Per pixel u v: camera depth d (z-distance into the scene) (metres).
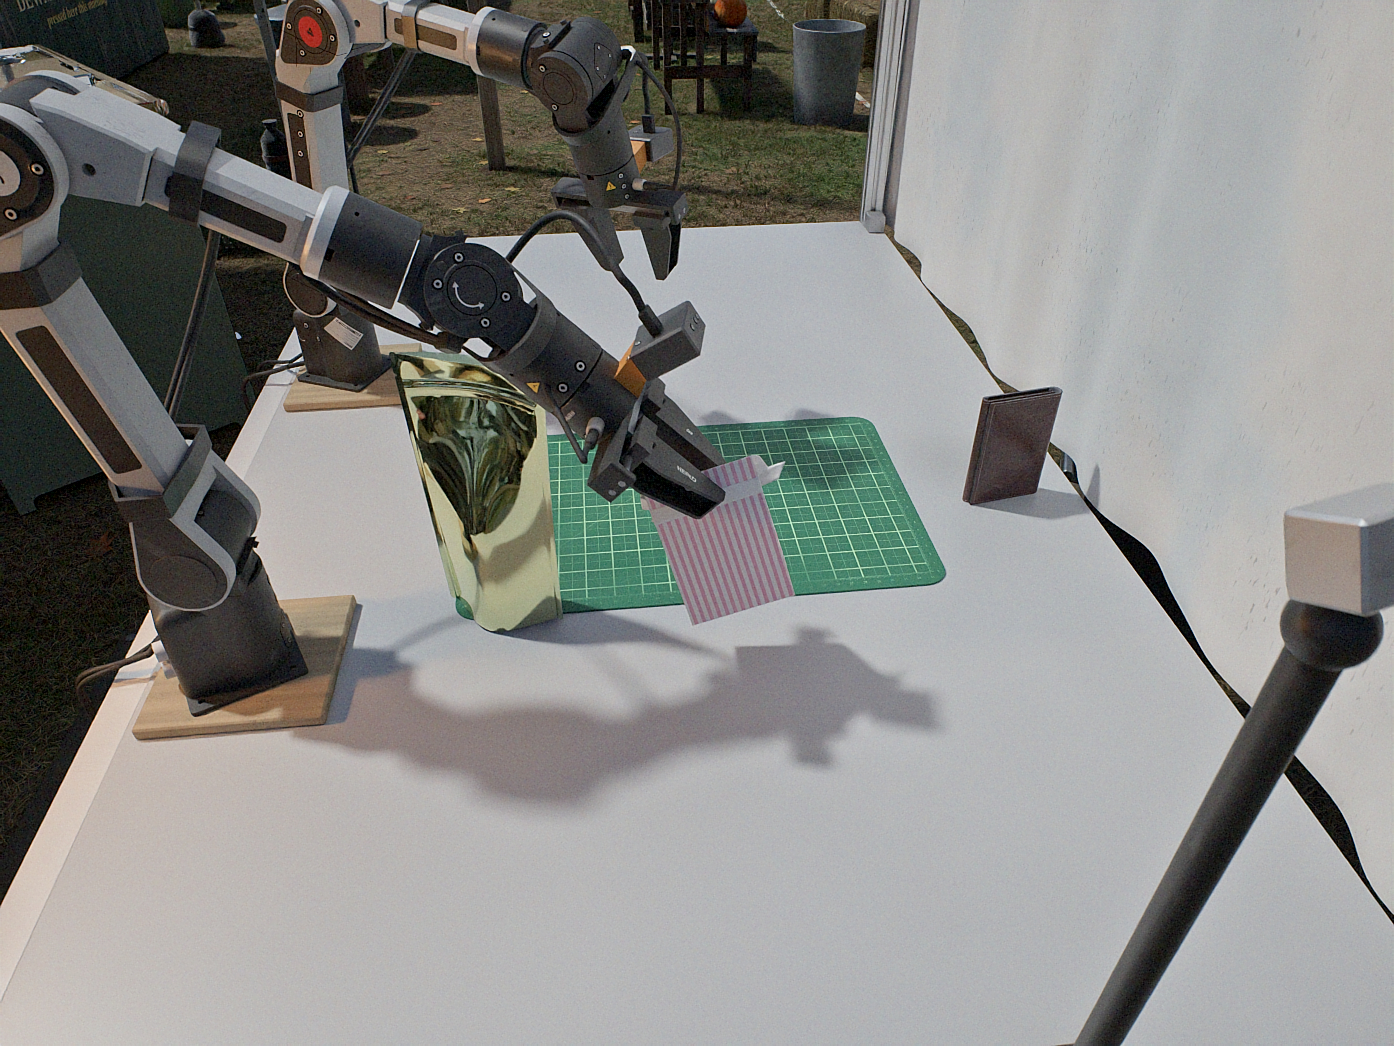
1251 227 0.728
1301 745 0.704
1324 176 0.635
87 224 2.278
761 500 0.694
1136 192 0.870
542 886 0.628
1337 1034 0.549
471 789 0.690
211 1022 0.556
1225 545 0.766
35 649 2.070
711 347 1.248
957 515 0.954
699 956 0.590
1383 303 0.588
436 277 0.577
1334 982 0.573
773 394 1.149
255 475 1.014
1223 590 0.768
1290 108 0.676
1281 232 0.691
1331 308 0.633
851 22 5.353
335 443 1.064
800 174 4.668
